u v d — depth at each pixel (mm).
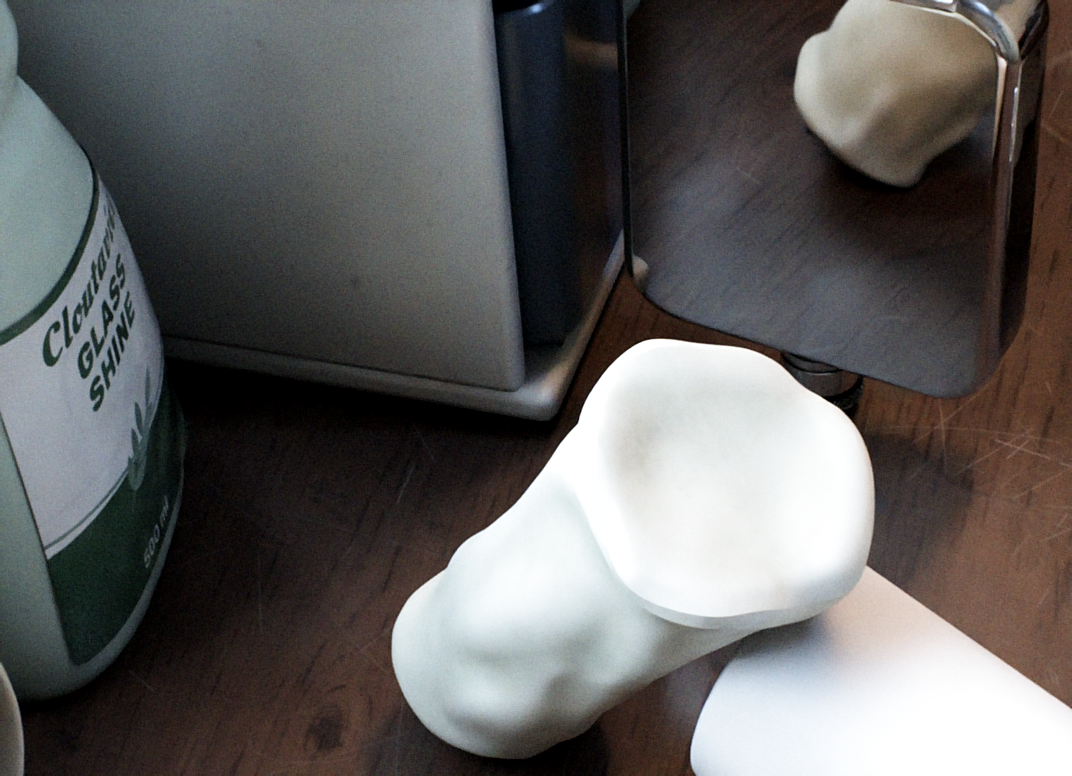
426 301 682
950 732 552
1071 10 808
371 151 656
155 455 660
